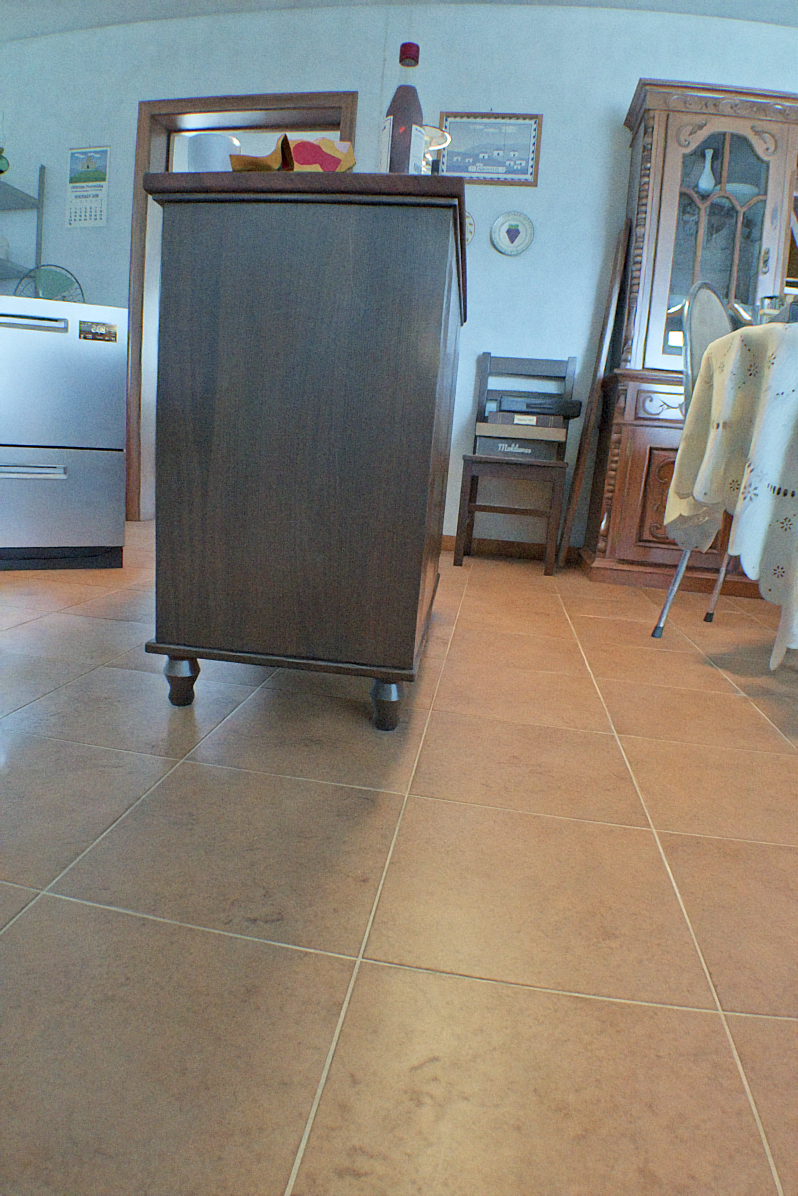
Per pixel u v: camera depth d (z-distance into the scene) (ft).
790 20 8.542
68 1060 1.613
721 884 2.585
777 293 8.469
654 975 2.081
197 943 2.094
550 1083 1.671
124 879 2.371
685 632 6.751
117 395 7.233
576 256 9.963
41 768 3.096
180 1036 1.735
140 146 10.592
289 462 3.510
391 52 9.755
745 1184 1.376
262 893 2.368
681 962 2.143
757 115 8.033
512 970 2.082
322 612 3.656
